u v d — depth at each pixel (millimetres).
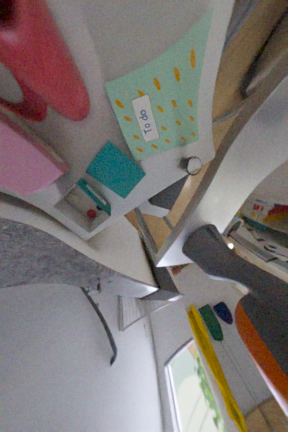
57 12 136
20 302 771
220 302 1528
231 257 332
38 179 150
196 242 435
